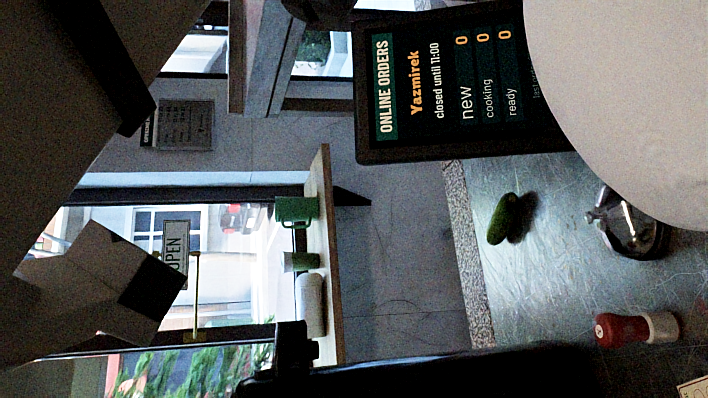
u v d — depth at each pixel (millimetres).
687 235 576
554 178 791
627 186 308
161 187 2811
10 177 79
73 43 82
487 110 608
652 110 273
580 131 326
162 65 97
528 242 846
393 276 2650
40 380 2322
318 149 2640
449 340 2567
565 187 767
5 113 76
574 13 315
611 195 617
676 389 582
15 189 79
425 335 2556
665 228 590
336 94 3039
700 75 251
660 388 601
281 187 2935
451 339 2571
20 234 82
